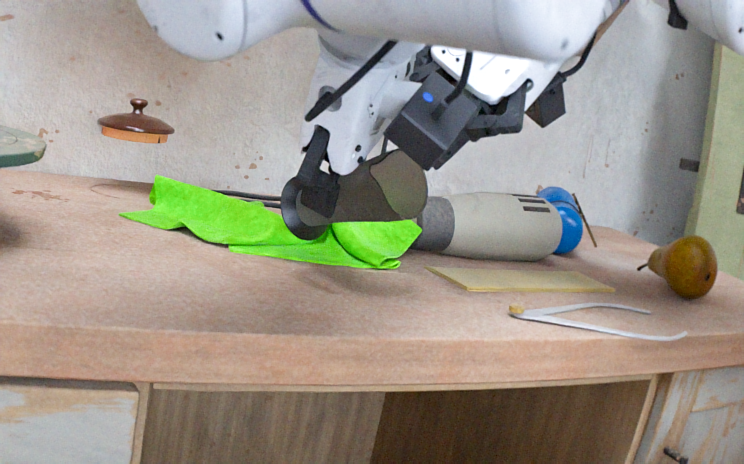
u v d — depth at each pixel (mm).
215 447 1253
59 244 763
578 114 1354
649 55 1377
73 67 1119
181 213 943
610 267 1023
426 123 636
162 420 1220
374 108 663
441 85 665
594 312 782
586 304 794
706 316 818
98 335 569
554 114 768
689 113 1433
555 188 1190
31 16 1090
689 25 1395
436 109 634
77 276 674
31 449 588
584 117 1359
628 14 1347
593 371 702
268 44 1184
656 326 754
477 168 1317
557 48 360
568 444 892
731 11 543
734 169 1222
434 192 1304
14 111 1110
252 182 1220
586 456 858
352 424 1311
